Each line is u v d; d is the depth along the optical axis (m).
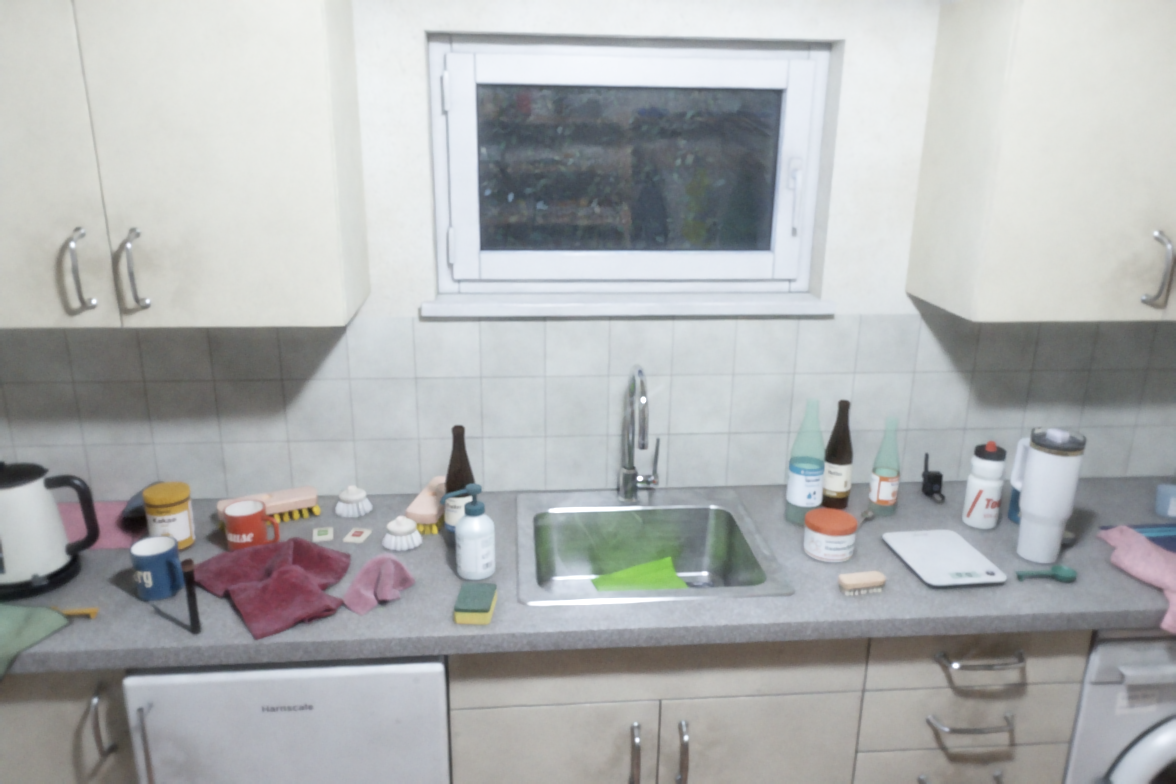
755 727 1.737
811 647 1.694
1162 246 1.781
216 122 1.550
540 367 2.079
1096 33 1.644
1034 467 1.811
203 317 1.648
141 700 1.550
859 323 2.120
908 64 1.952
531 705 1.680
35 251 1.586
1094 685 1.770
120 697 1.589
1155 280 1.801
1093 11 1.631
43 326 1.626
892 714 1.758
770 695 1.720
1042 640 1.738
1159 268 1.794
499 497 2.130
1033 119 1.680
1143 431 2.279
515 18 1.850
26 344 1.955
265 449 2.077
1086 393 2.231
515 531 1.958
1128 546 1.887
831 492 2.074
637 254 2.086
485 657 1.634
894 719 1.762
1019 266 1.766
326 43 1.547
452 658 1.628
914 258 2.052
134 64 1.511
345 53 1.726
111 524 1.959
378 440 2.096
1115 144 1.710
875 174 2.018
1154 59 1.668
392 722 1.611
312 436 2.078
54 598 1.668
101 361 1.981
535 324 2.047
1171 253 1.741
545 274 2.080
